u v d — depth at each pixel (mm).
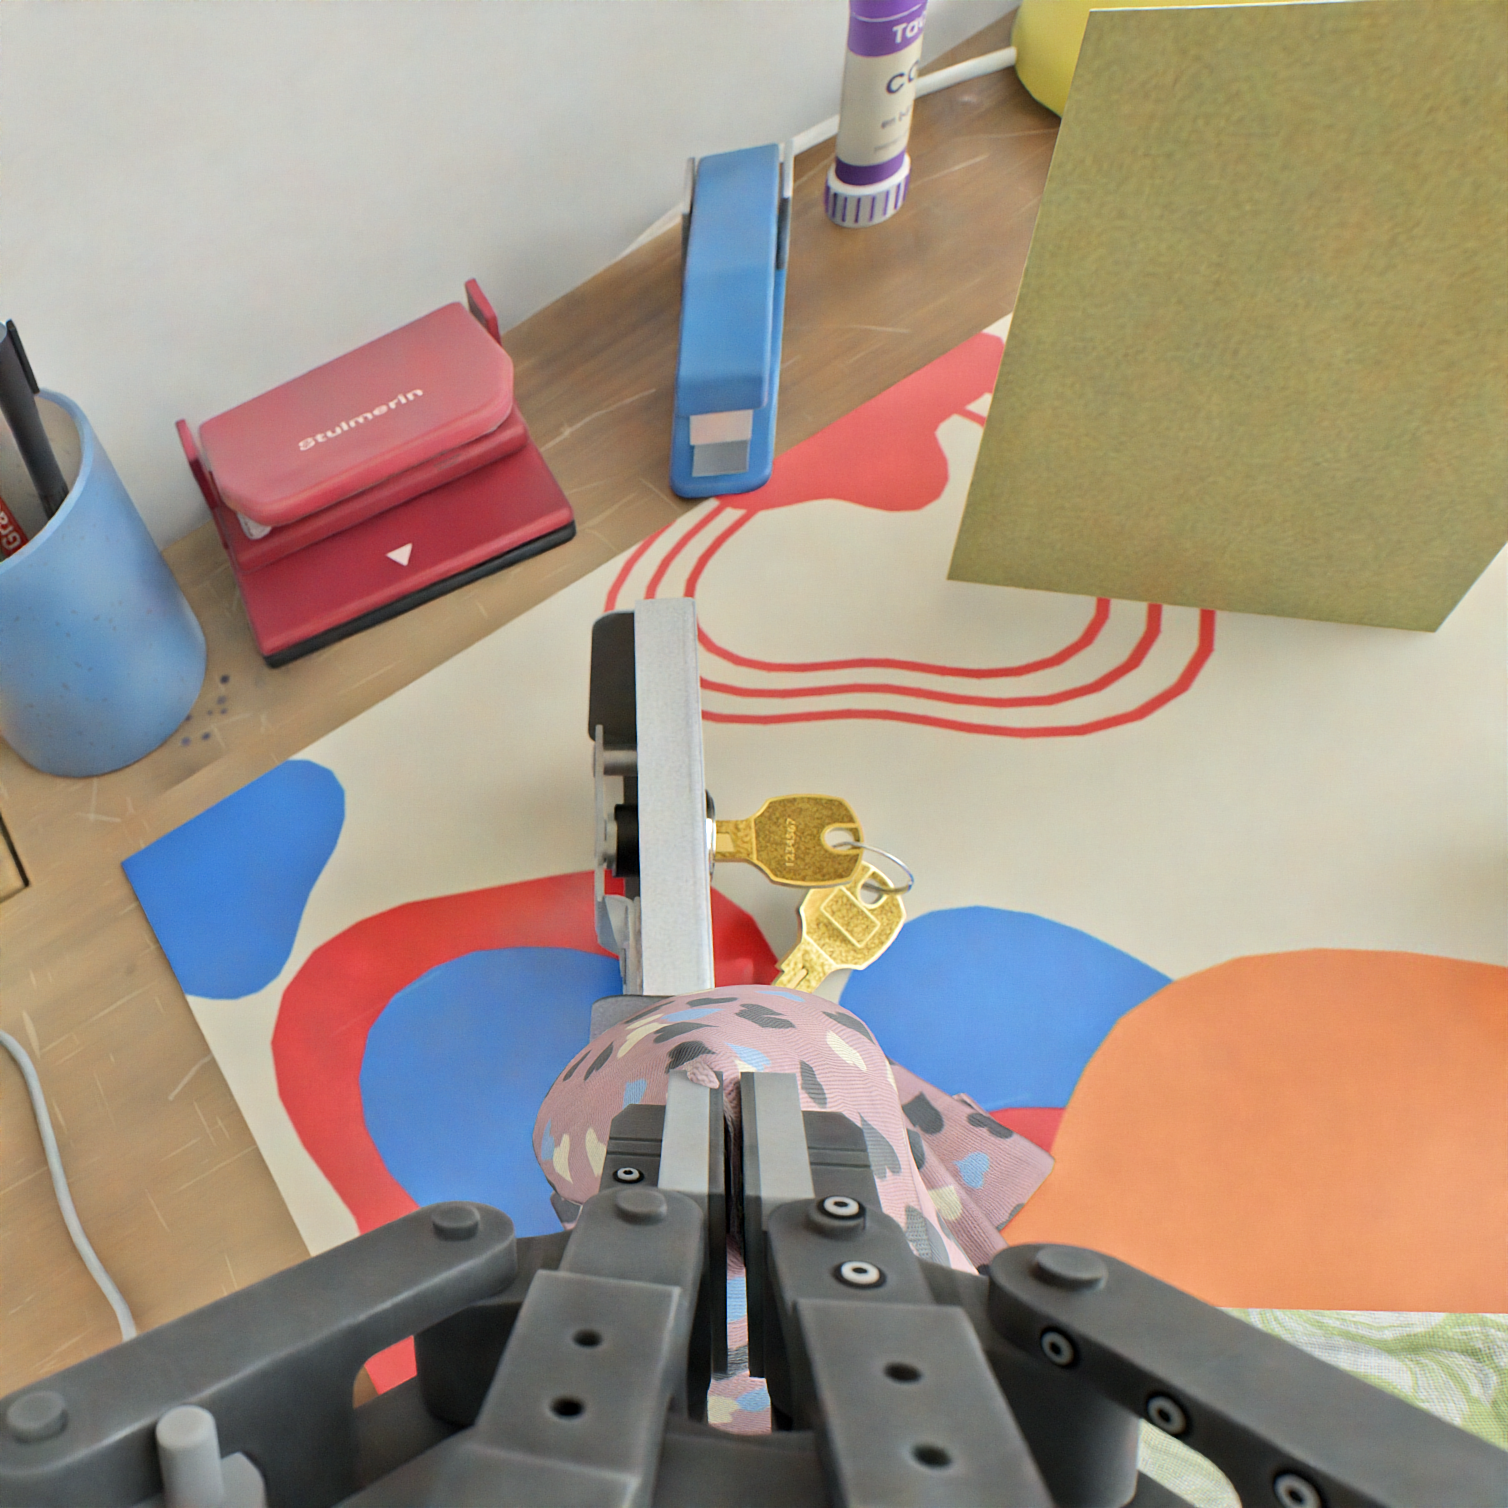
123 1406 105
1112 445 284
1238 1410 88
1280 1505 85
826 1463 86
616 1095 188
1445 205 217
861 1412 86
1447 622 292
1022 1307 104
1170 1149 263
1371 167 217
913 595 342
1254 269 239
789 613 352
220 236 398
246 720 406
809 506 366
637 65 413
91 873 400
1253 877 281
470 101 399
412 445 328
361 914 356
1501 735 277
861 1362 91
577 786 351
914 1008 294
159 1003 369
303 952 357
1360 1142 253
